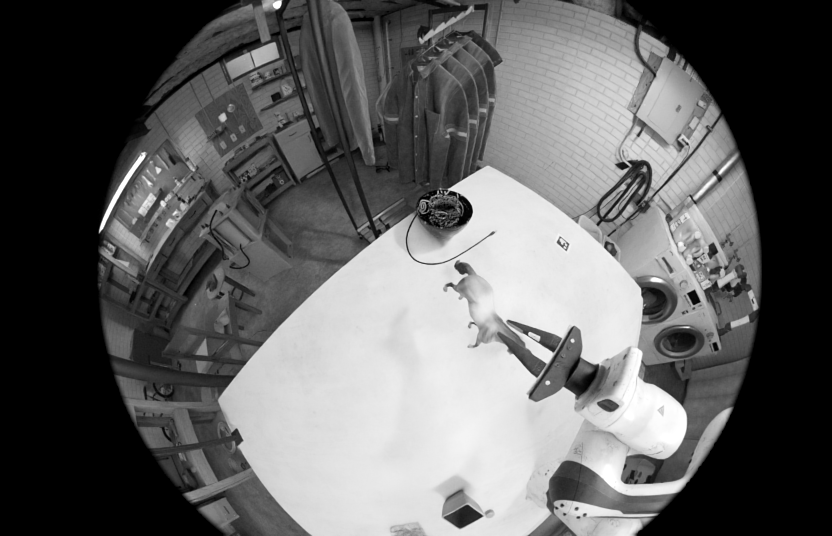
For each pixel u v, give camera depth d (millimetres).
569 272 593
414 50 1223
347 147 538
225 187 1349
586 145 1036
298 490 201
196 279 1308
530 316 515
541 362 196
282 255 1315
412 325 504
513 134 1540
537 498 186
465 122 622
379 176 2061
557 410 366
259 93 904
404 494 255
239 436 239
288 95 1144
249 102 883
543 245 649
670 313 542
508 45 732
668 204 613
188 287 1230
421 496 253
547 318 510
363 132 486
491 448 331
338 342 471
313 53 268
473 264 600
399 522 191
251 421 294
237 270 1406
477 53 439
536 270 594
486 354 465
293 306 1263
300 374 412
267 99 1055
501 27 585
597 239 1125
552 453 295
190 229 1084
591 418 113
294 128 1436
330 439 327
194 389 634
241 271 1401
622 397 76
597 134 877
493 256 617
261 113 1137
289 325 481
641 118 416
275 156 1713
